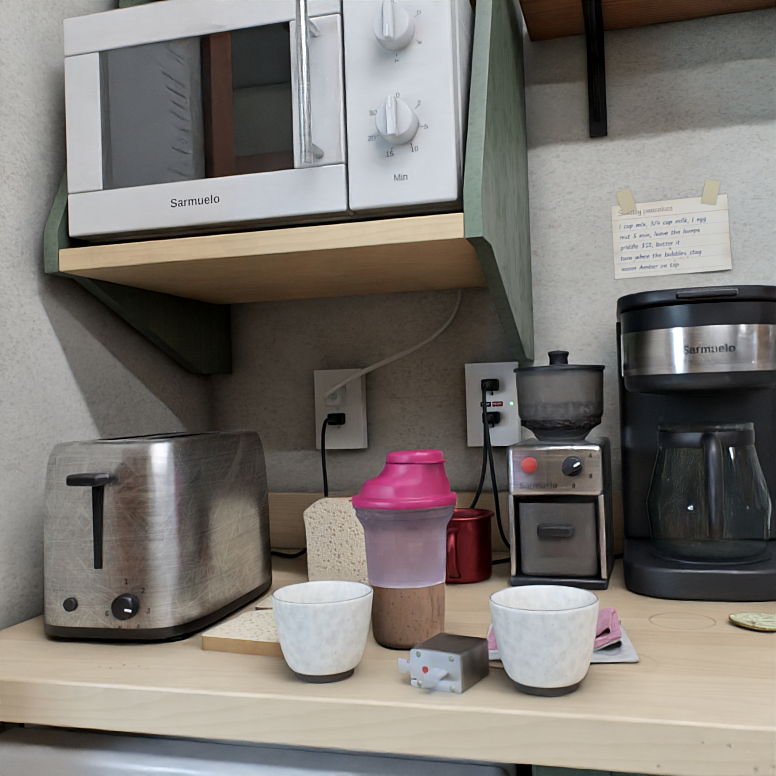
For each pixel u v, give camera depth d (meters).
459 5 0.875
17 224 0.932
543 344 1.212
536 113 1.217
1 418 0.897
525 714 0.601
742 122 1.144
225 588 0.877
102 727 0.690
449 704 0.619
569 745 0.592
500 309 0.992
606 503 0.988
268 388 1.324
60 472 0.822
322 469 1.300
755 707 0.594
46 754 0.748
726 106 1.149
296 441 1.311
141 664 0.740
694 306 0.893
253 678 0.692
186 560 0.814
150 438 0.883
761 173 1.137
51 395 0.976
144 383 1.164
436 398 1.253
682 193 1.164
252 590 0.942
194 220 0.903
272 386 1.322
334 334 1.296
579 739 0.590
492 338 1.232
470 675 0.651
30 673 0.725
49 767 0.744
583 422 1.010
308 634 0.661
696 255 1.157
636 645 0.746
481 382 1.192
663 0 1.099
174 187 0.909
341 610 0.662
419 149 0.838
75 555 0.811
